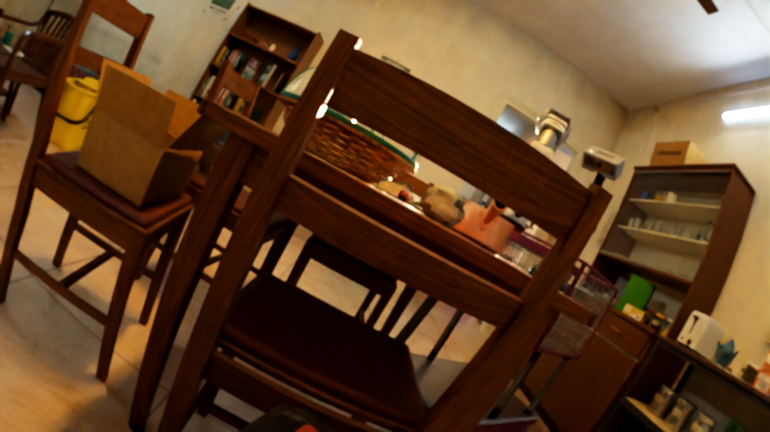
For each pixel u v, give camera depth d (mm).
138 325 1080
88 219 693
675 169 2114
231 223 1305
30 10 2592
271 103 3515
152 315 1187
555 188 446
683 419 1177
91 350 816
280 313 702
